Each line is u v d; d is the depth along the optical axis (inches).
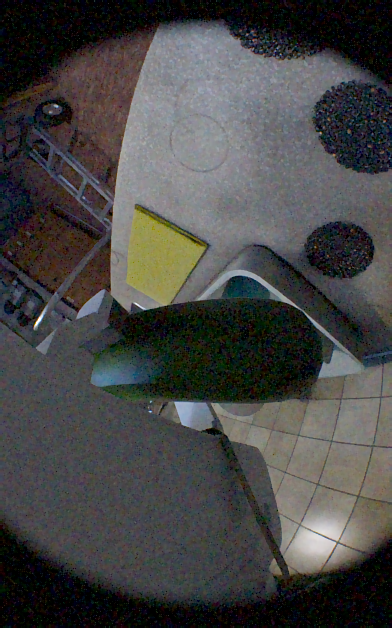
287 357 2.42
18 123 22.61
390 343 11.79
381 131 3.30
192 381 2.68
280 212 8.54
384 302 9.45
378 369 12.81
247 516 2.37
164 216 11.67
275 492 13.90
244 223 9.99
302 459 14.26
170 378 2.76
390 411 9.95
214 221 10.66
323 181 6.32
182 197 9.99
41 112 23.67
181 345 2.74
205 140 6.79
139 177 9.61
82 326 2.07
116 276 21.63
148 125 6.69
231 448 3.06
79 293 64.03
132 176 9.67
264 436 20.19
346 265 8.76
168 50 3.27
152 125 6.66
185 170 8.46
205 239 12.11
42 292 56.72
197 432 2.60
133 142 7.68
